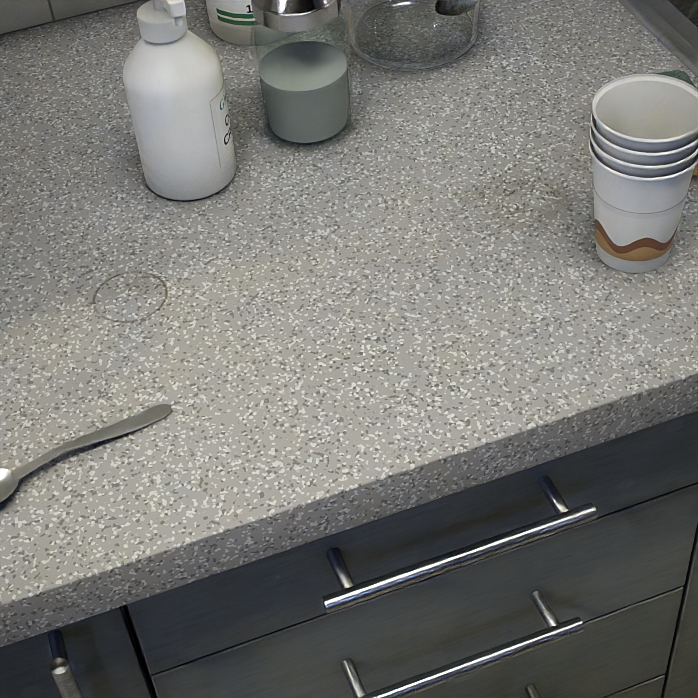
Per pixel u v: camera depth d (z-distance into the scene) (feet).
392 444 2.656
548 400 2.711
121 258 3.120
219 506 2.574
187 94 3.032
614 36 3.645
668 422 3.062
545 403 2.706
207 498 2.590
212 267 3.075
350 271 3.033
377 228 3.134
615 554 3.383
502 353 2.815
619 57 3.571
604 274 2.967
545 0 3.802
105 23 3.877
